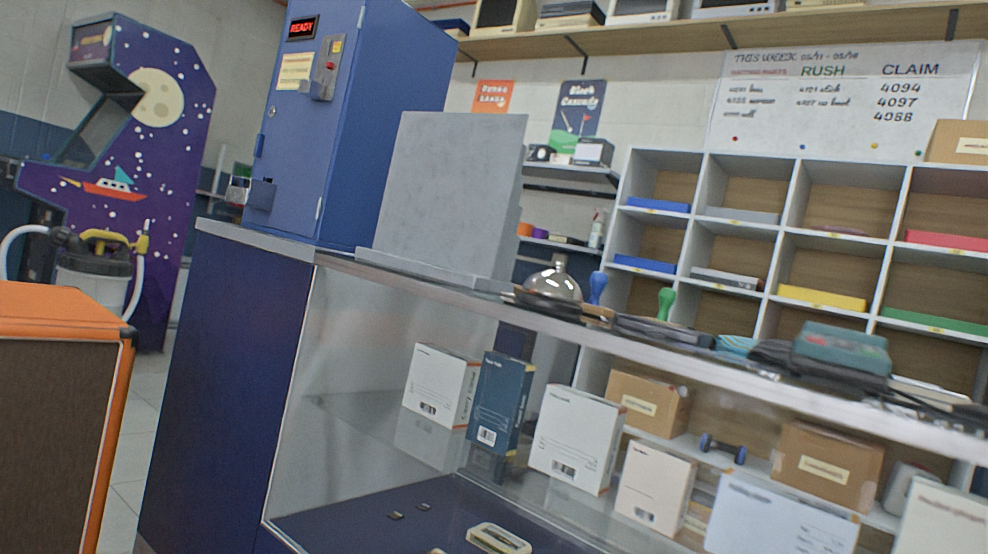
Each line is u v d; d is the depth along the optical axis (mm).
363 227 1116
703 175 2152
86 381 886
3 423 814
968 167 1679
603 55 2857
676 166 2472
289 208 1100
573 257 2850
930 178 1838
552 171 2763
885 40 2111
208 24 3782
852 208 2138
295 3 1167
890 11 1927
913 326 1720
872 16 1981
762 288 2114
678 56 2629
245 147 4159
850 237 1844
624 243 2481
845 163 1892
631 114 2741
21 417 830
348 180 1065
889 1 2145
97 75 3114
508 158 799
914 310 1992
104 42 2877
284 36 1178
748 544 674
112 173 2932
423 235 882
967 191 1878
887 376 474
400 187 924
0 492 828
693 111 2560
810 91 2266
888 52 2119
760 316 1981
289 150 1122
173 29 3621
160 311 3266
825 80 2238
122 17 2826
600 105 2846
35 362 830
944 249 1694
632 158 2373
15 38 3024
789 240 2088
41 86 3154
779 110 2329
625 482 758
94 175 2871
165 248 3217
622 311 2617
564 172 2718
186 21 3673
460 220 840
